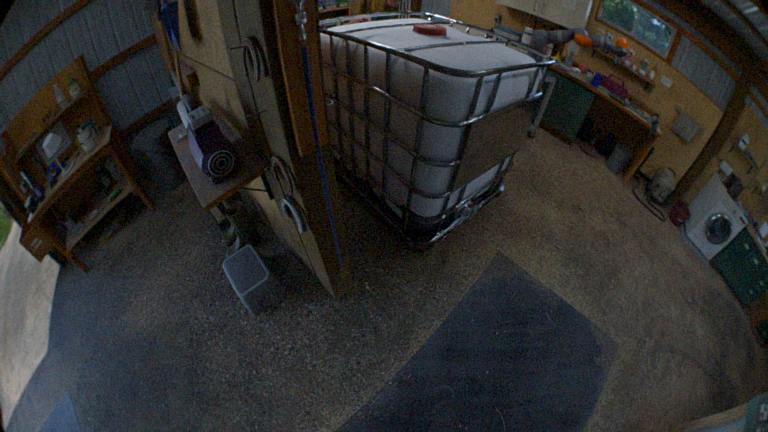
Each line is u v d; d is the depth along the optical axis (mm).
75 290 1250
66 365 819
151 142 1574
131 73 1401
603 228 1929
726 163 1271
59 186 910
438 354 1340
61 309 1090
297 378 1224
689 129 1554
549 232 1877
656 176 2101
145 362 1103
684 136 1649
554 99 2442
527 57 1177
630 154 2275
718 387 739
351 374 1263
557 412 1079
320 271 1288
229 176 815
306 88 530
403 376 1264
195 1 523
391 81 1074
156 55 1511
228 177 812
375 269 1654
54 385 634
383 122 1275
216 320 1371
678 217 1926
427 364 1305
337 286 1389
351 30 1204
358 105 1366
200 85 1049
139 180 2057
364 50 1038
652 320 1361
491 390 1204
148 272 1501
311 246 1092
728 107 945
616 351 1261
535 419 1073
